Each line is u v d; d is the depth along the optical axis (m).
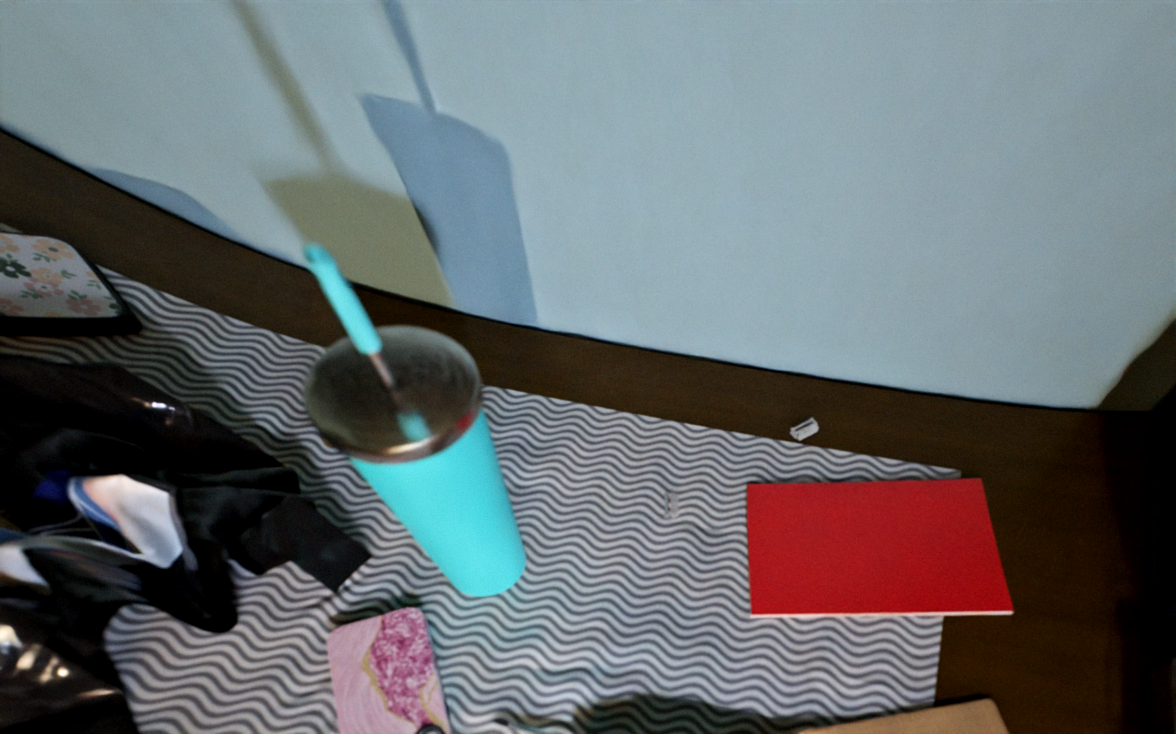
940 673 0.495
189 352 0.652
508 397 0.632
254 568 0.519
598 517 0.567
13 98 0.713
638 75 0.493
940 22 0.448
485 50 0.517
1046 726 0.474
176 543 0.526
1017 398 0.614
